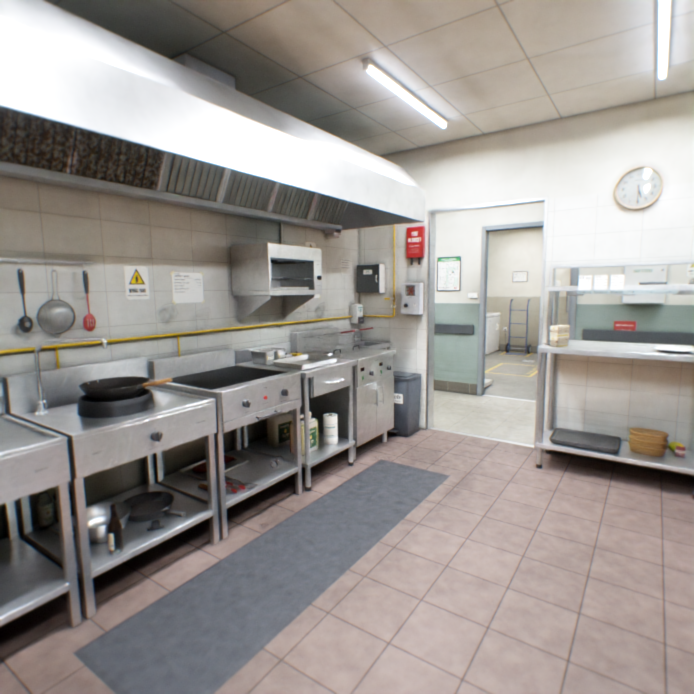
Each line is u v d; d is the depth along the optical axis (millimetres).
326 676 1628
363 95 3037
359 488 3147
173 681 1608
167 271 2867
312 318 4116
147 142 1705
